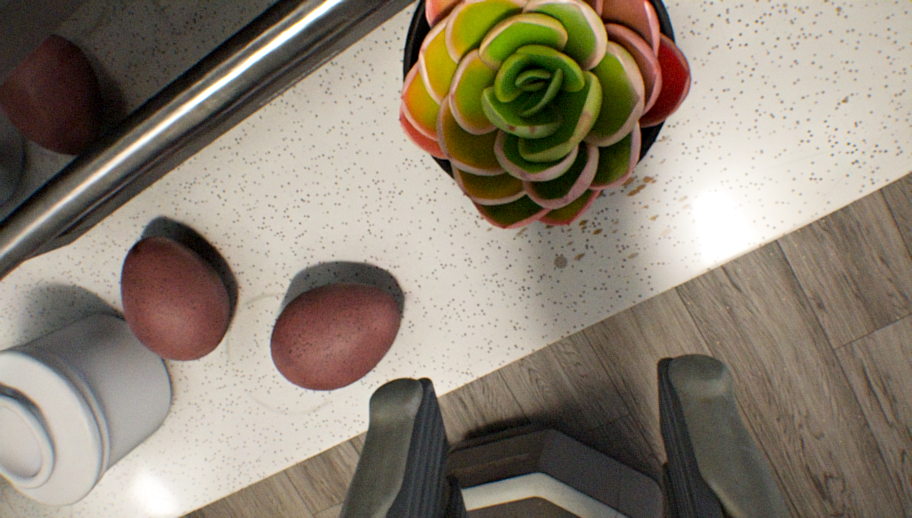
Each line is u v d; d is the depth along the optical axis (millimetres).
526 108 295
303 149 438
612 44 273
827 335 1277
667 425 143
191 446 514
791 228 384
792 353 1299
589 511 1185
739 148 380
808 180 376
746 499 118
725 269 1291
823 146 370
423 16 313
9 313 527
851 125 364
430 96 308
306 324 405
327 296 412
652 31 274
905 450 1291
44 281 510
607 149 296
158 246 438
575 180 292
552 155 280
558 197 292
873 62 354
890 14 346
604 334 1373
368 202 437
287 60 157
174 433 515
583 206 302
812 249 1248
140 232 480
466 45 295
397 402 150
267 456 500
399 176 428
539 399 1437
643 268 407
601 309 419
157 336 426
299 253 456
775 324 1294
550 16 281
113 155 169
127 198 438
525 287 426
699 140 384
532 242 419
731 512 118
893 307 1238
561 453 1281
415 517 132
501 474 1249
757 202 385
